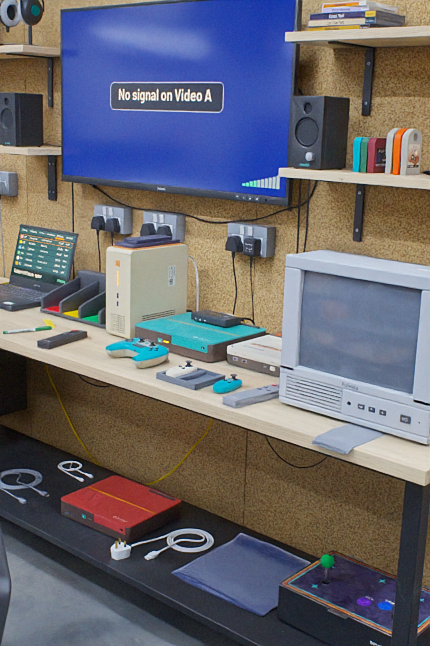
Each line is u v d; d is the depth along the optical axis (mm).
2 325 2602
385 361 1765
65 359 2277
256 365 2203
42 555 2782
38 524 2625
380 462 1676
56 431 3354
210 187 2522
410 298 1711
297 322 1889
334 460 2494
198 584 2310
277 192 2366
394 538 2399
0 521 3003
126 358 2293
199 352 2281
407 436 1749
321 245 2410
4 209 3357
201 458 2851
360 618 2003
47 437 3399
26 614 2453
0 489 2858
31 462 3087
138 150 2694
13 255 3364
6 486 2874
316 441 1751
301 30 2347
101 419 3162
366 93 2238
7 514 2693
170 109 2579
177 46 2524
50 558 2765
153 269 2491
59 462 3095
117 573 2374
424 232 2198
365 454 1696
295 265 1868
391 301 1737
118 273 2456
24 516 2673
